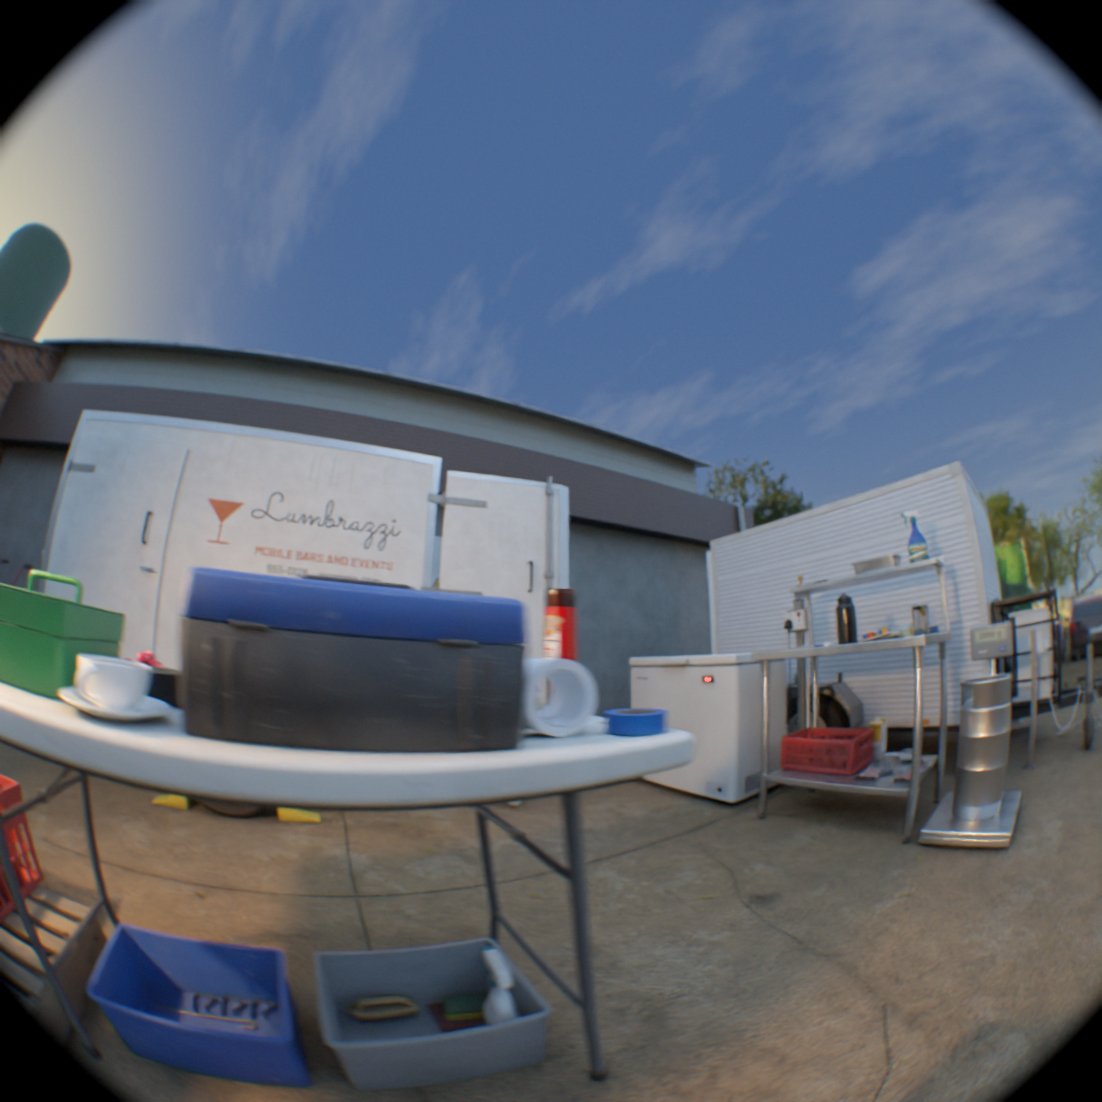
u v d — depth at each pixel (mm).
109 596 1335
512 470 4161
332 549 2024
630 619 4831
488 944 697
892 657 2072
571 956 827
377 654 421
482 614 484
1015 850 658
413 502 2289
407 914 977
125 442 1467
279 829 1388
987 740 980
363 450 2195
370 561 2113
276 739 355
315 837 1406
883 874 936
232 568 1744
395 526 2214
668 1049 440
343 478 2117
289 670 375
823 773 1627
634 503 4838
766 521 7703
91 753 206
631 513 4785
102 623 368
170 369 3113
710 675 2237
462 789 388
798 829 1519
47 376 2081
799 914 871
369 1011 478
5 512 1631
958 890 648
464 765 398
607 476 4727
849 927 722
